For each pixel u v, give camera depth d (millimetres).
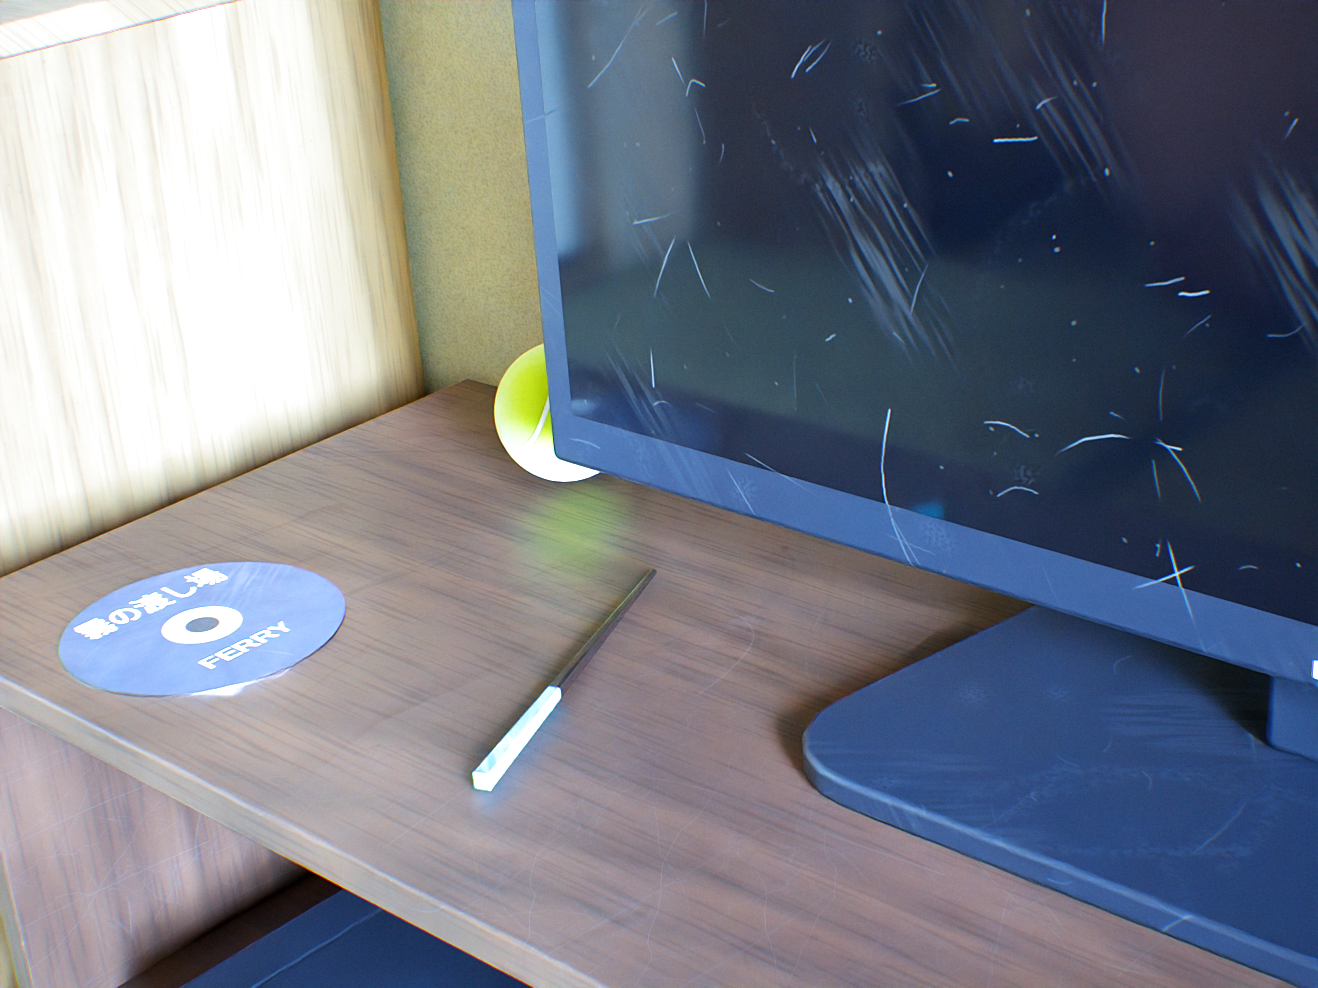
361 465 1065
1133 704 780
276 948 991
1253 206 647
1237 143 644
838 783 750
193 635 906
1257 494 682
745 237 792
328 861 756
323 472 1060
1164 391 692
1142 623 731
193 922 1088
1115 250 686
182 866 1074
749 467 833
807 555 938
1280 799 717
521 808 768
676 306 828
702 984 668
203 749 821
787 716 814
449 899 719
